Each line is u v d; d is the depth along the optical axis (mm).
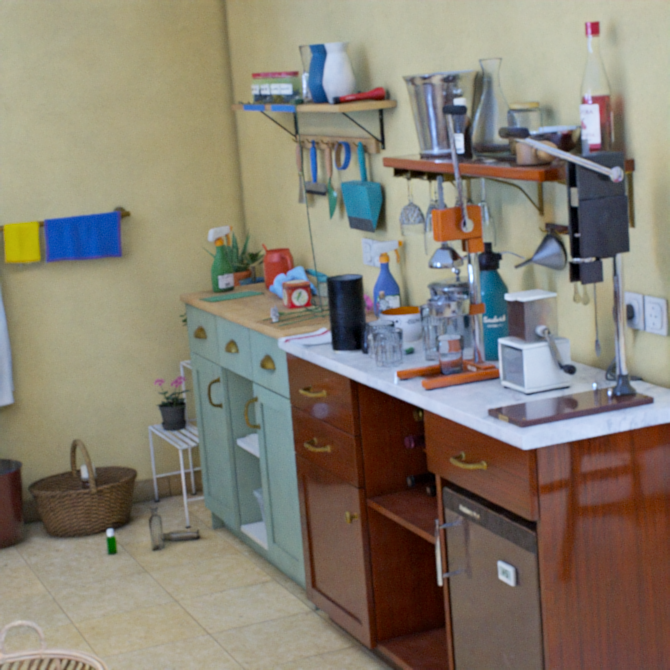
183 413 5887
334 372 4158
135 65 5816
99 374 5922
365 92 4644
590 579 3319
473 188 4257
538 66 3848
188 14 5868
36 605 4972
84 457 5628
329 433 4256
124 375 5960
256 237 5959
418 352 4129
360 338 4191
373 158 4845
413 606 4230
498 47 4019
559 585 3291
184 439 5728
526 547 3326
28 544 5618
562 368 3531
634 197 3538
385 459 4137
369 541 4156
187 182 5954
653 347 3553
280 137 5569
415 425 4158
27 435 5845
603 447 3287
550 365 3548
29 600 5024
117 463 5997
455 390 3651
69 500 5606
